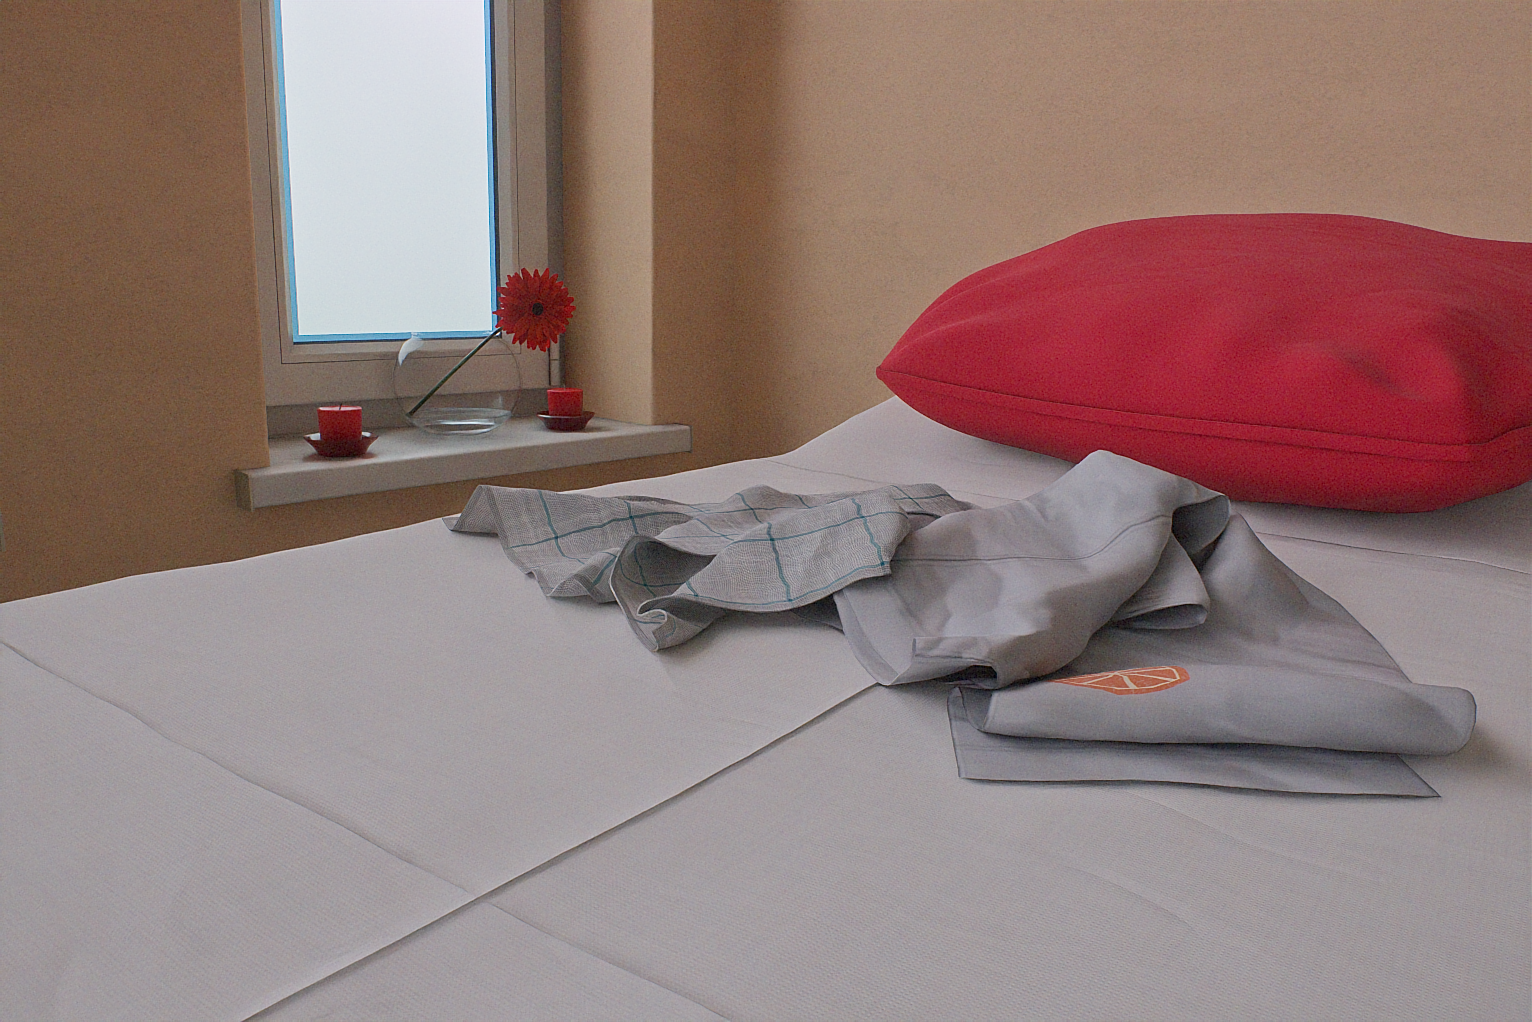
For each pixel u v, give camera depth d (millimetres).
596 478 1442
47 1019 200
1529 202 972
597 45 1469
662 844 270
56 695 354
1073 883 256
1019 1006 211
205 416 1063
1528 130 965
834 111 1404
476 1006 209
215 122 1030
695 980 217
